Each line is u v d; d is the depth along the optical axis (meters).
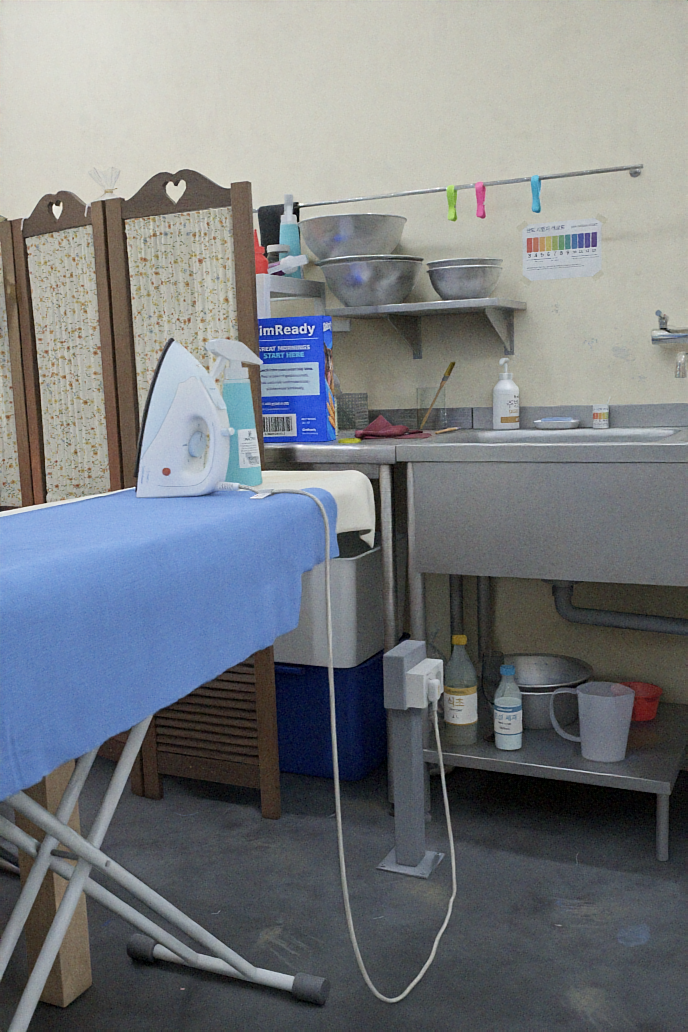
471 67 2.772
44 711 1.083
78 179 3.369
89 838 1.485
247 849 2.427
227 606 1.408
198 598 1.340
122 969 1.952
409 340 2.893
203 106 3.134
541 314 2.789
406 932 2.044
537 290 2.784
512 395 2.774
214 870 2.330
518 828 2.485
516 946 1.980
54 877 1.796
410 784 2.269
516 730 2.463
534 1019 1.757
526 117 2.729
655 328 2.604
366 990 1.857
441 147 2.839
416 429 2.972
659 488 2.157
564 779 2.355
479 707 2.796
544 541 2.280
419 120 2.854
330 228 2.698
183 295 2.483
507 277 2.814
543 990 1.838
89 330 2.642
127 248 2.534
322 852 2.398
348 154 2.958
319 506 1.688
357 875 2.282
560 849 2.370
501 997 1.822
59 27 3.314
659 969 1.888
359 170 2.951
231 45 3.064
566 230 2.727
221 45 3.078
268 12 2.998
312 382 2.566
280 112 3.029
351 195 2.972
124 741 2.776
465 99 2.791
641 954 1.938
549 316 2.781
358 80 2.912
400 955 1.964
